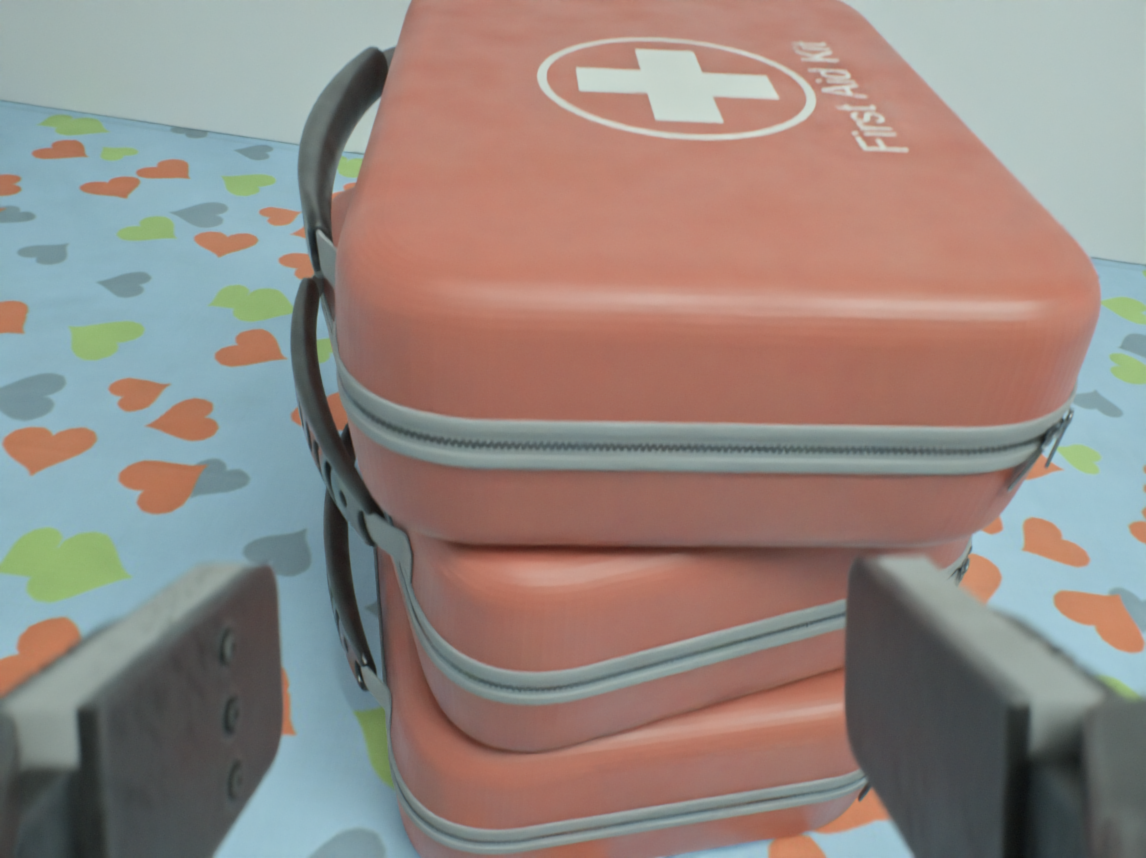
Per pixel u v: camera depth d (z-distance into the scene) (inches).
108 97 32.41
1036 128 30.54
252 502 18.55
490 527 9.05
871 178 9.61
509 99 10.70
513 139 9.83
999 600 18.81
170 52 31.33
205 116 32.52
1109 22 28.57
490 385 7.94
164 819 2.90
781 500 8.97
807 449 8.51
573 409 8.13
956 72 29.72
